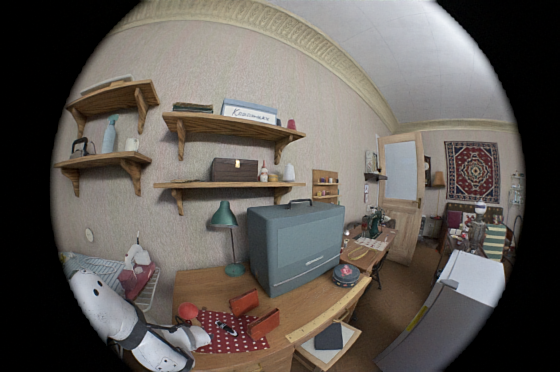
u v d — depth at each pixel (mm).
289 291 500
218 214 472
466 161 1108
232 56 593
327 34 720
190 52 419
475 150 825
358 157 1482
